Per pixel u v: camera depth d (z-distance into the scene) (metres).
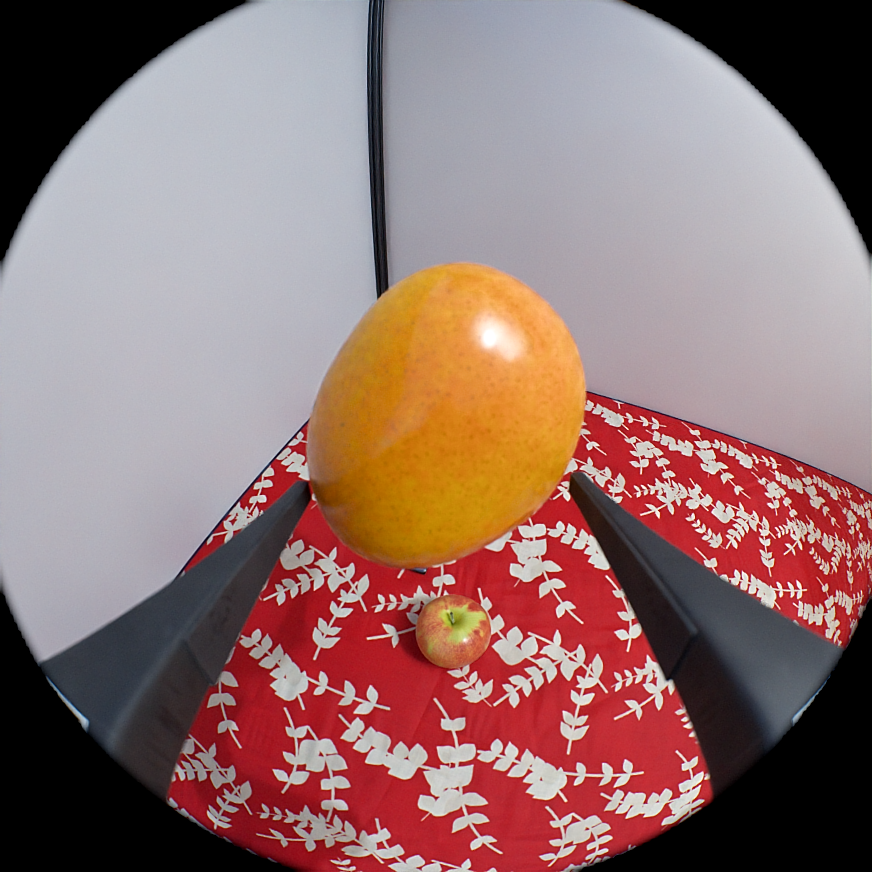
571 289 0.615
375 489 0.089
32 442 0.203
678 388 0.644
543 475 0.100
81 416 0.258
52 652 0.195
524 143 0.479
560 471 0.108
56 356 0.216
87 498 0.277
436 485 0.087
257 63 0.269
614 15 0.249
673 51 0.258
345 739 0.302
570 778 0.265
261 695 0.327
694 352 0.586
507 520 0.106
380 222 0.643
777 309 0.457
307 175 0.450
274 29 0.246
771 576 0.416
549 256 0.592
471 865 0.183
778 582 0.405
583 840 0.194
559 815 0.231
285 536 0.100
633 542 0.077
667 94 0.330
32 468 0.205
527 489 0.099
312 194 0.476
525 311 0.085
